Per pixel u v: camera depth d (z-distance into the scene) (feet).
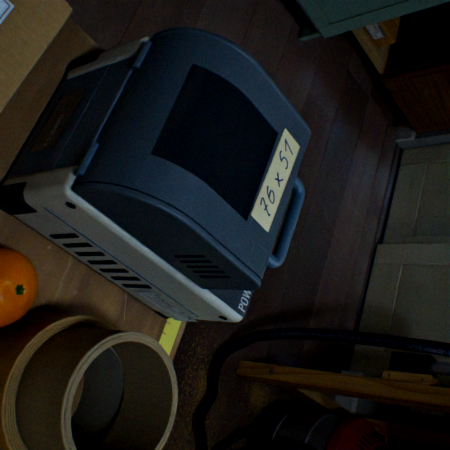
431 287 7.634
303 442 5.725
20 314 1.204
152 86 1.167
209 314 1.477
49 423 1.086
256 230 1.216
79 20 4.930
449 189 8.371
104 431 1.341
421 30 8.077
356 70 8.345
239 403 6.167
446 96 8.012
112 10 5.192
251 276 1.197
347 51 8.185
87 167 1.123
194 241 1.128
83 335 1.190
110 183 1.069
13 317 1.190
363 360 7.659
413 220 8.442
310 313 7.206
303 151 1.361
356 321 8.001
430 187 8.582
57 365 1.128
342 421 5.774
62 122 1.302
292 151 1.321
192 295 1.392
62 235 1.319
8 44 1.158
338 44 8.015
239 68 1.213
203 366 5.799
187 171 1.095
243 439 6.190
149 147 1.094
